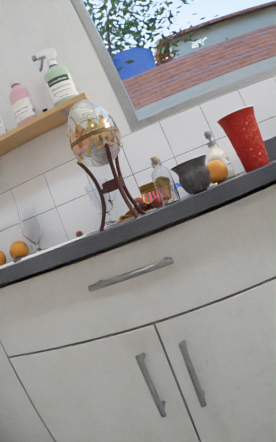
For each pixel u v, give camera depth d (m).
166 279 0.582
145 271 0.551
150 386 0.552
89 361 0.623
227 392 0.553
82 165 0.684
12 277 0.630
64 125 1.178
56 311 0.637
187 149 1.066
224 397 0.555
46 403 0.653
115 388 0.611
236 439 0.545
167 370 0.584
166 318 0.594
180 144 1.072
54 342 0.641
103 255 0.610
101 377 0.618
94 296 0.616
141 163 1.105
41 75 1.198
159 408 0.548
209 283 0.563
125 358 0.604
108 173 1.134
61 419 0.645
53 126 1.161
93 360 0.621
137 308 0.596
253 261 0.542
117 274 0.604
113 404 0.613
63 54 1.174
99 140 0.629
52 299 0.638
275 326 0.531
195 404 0.570
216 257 0.559
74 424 0.638
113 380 0.611
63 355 0.637
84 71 1.155
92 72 1.148
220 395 0.557
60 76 1.074
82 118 0.638
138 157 1.107
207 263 0.563
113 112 1.133
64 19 1.171
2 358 0.676
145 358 0.594
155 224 0.559
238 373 0.548
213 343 0.561
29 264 0.620
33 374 0.657
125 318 0.602
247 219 0.544
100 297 0.613
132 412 0.603
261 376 0.536
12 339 0.666
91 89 1.150
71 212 1.170
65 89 1.070
